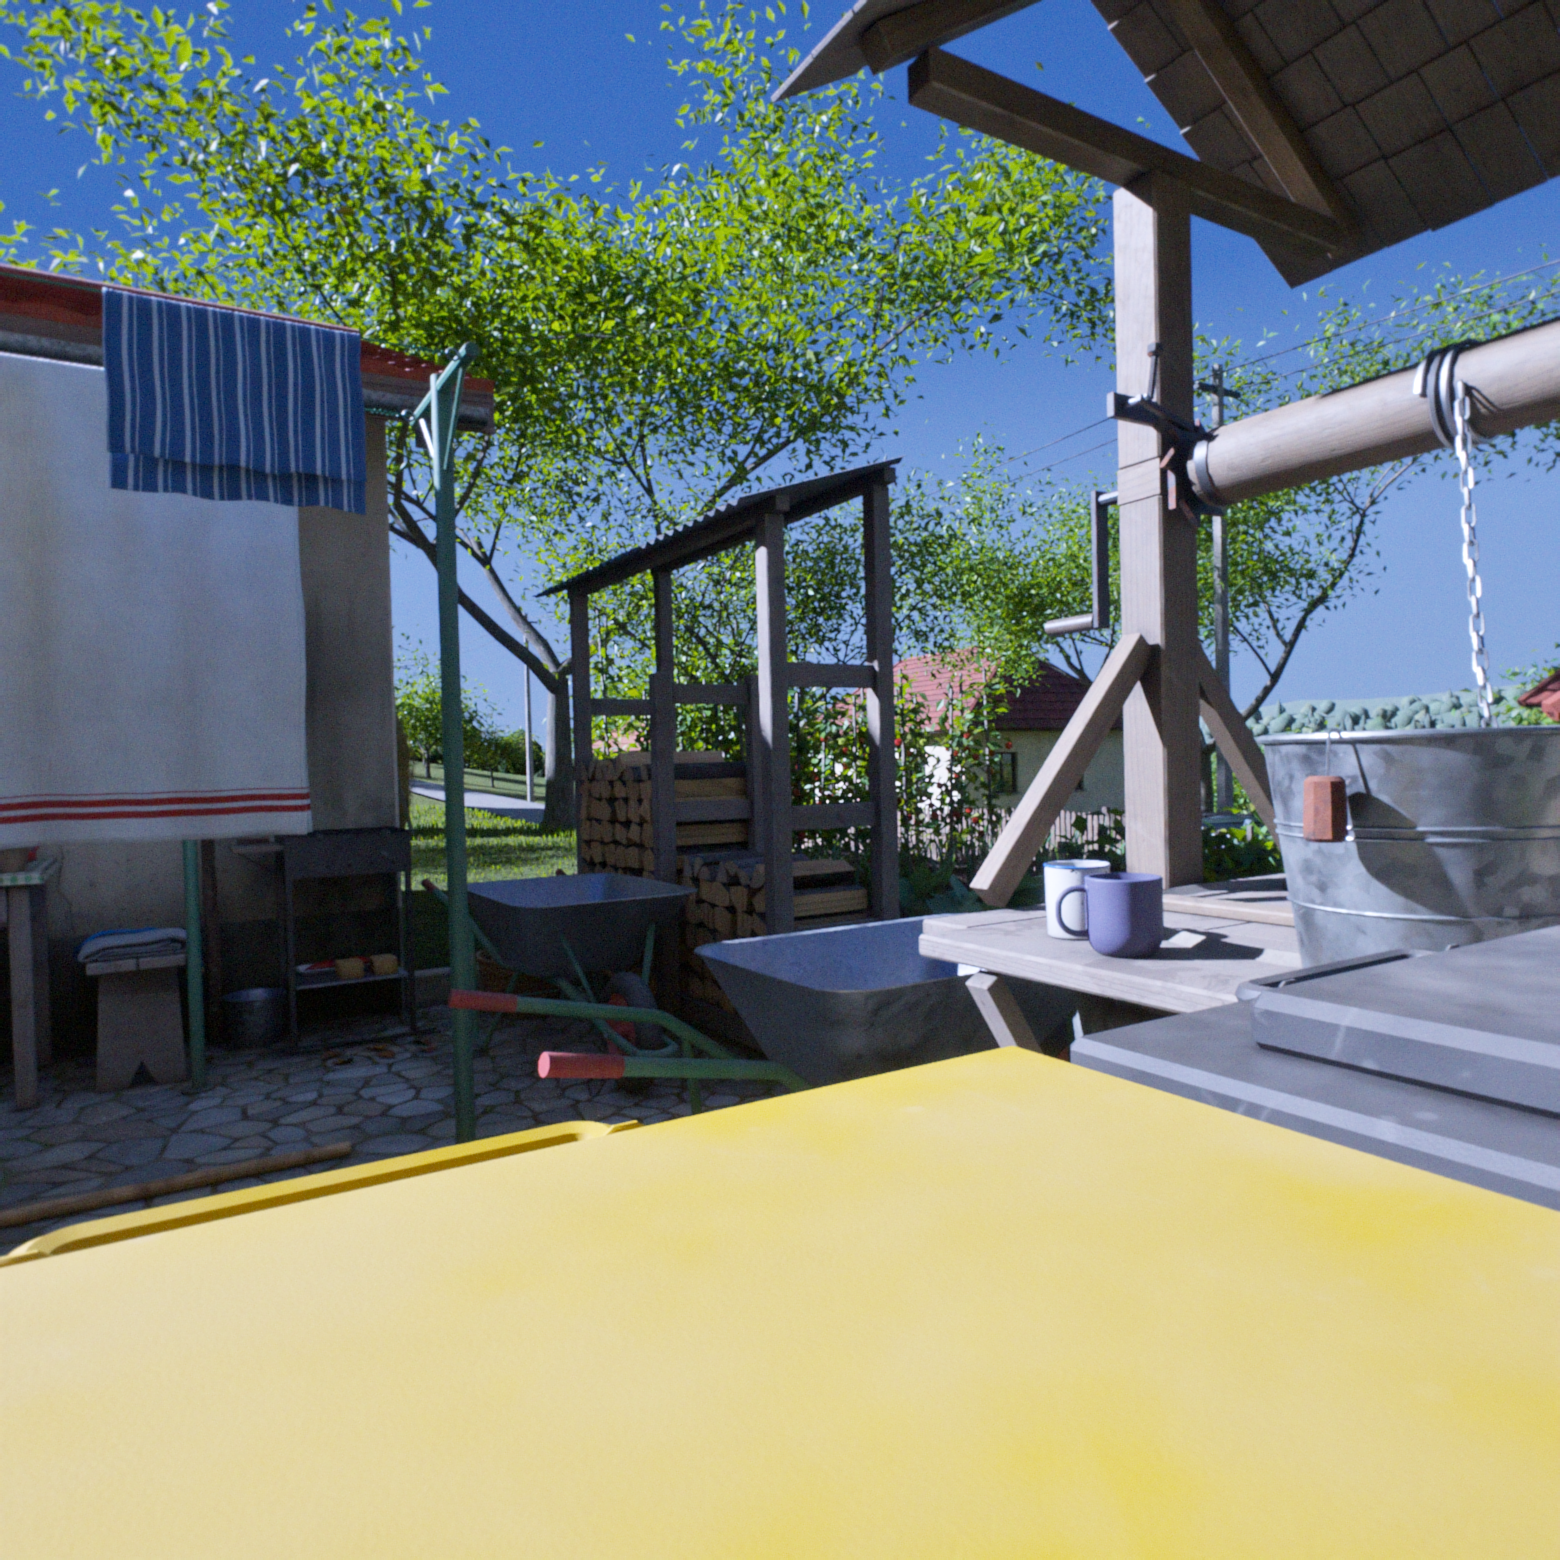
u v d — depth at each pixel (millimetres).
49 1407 159
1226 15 1893
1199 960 1186
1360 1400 152
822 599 10620
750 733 4302
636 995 3201
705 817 4201
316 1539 130
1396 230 2098
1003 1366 163
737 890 3734
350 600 4438
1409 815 899
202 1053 3451
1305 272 2266
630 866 4318
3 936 3822
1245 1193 224
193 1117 3177
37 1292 195
